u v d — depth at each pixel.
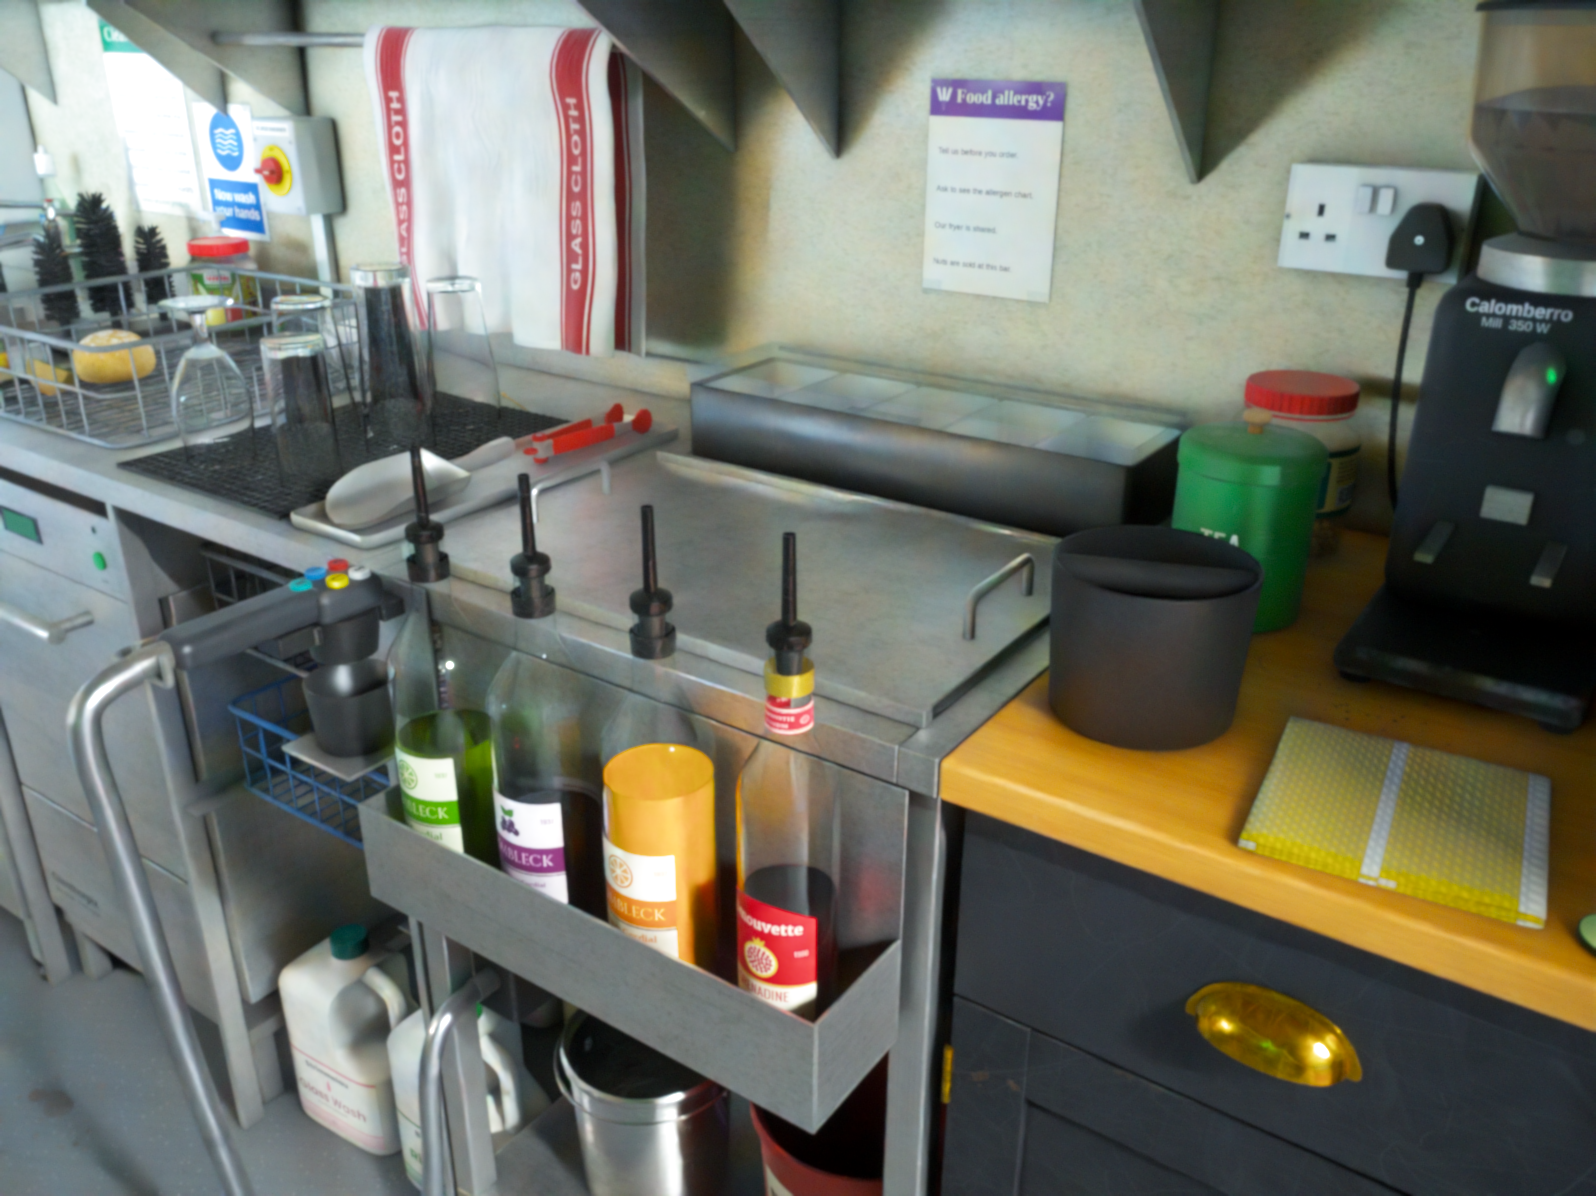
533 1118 1.589
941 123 1.339
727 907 1.003
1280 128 1.159
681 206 1.566
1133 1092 0.862
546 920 0.961
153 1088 1.808
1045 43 1.254
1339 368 1.196
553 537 1.188
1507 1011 0.697
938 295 1.407
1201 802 0.795
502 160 1.515
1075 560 0.868
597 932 0.929
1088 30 1.227
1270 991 0.774
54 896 1.918
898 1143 1.002
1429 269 1.069
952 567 1.112
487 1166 1.432
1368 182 1.095
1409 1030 0.733
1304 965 0.758
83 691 0.915
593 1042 1.458
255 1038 1.736
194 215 2.139
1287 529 0.985
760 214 1.505
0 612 1.549
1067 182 1.285
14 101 2.301
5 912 2.164
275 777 1.611
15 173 2.329
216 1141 1.092
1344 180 1.105
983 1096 0.942
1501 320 0.890
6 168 2.315
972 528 1.200
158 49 1.898
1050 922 0.855
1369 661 0.923
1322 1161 0.795
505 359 1.808
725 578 1.087
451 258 1.622
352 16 1.782
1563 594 0.924
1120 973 0.836
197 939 1.673
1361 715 0.897
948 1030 1.672
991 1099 0.938
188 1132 1.736
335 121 1.871
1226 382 1.259
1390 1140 0.763
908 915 0.918
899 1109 0.989
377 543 1.170
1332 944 0.744
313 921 1.784
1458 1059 0.722
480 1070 1.385
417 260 1.611
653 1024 0.926
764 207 1.499
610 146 1.406
